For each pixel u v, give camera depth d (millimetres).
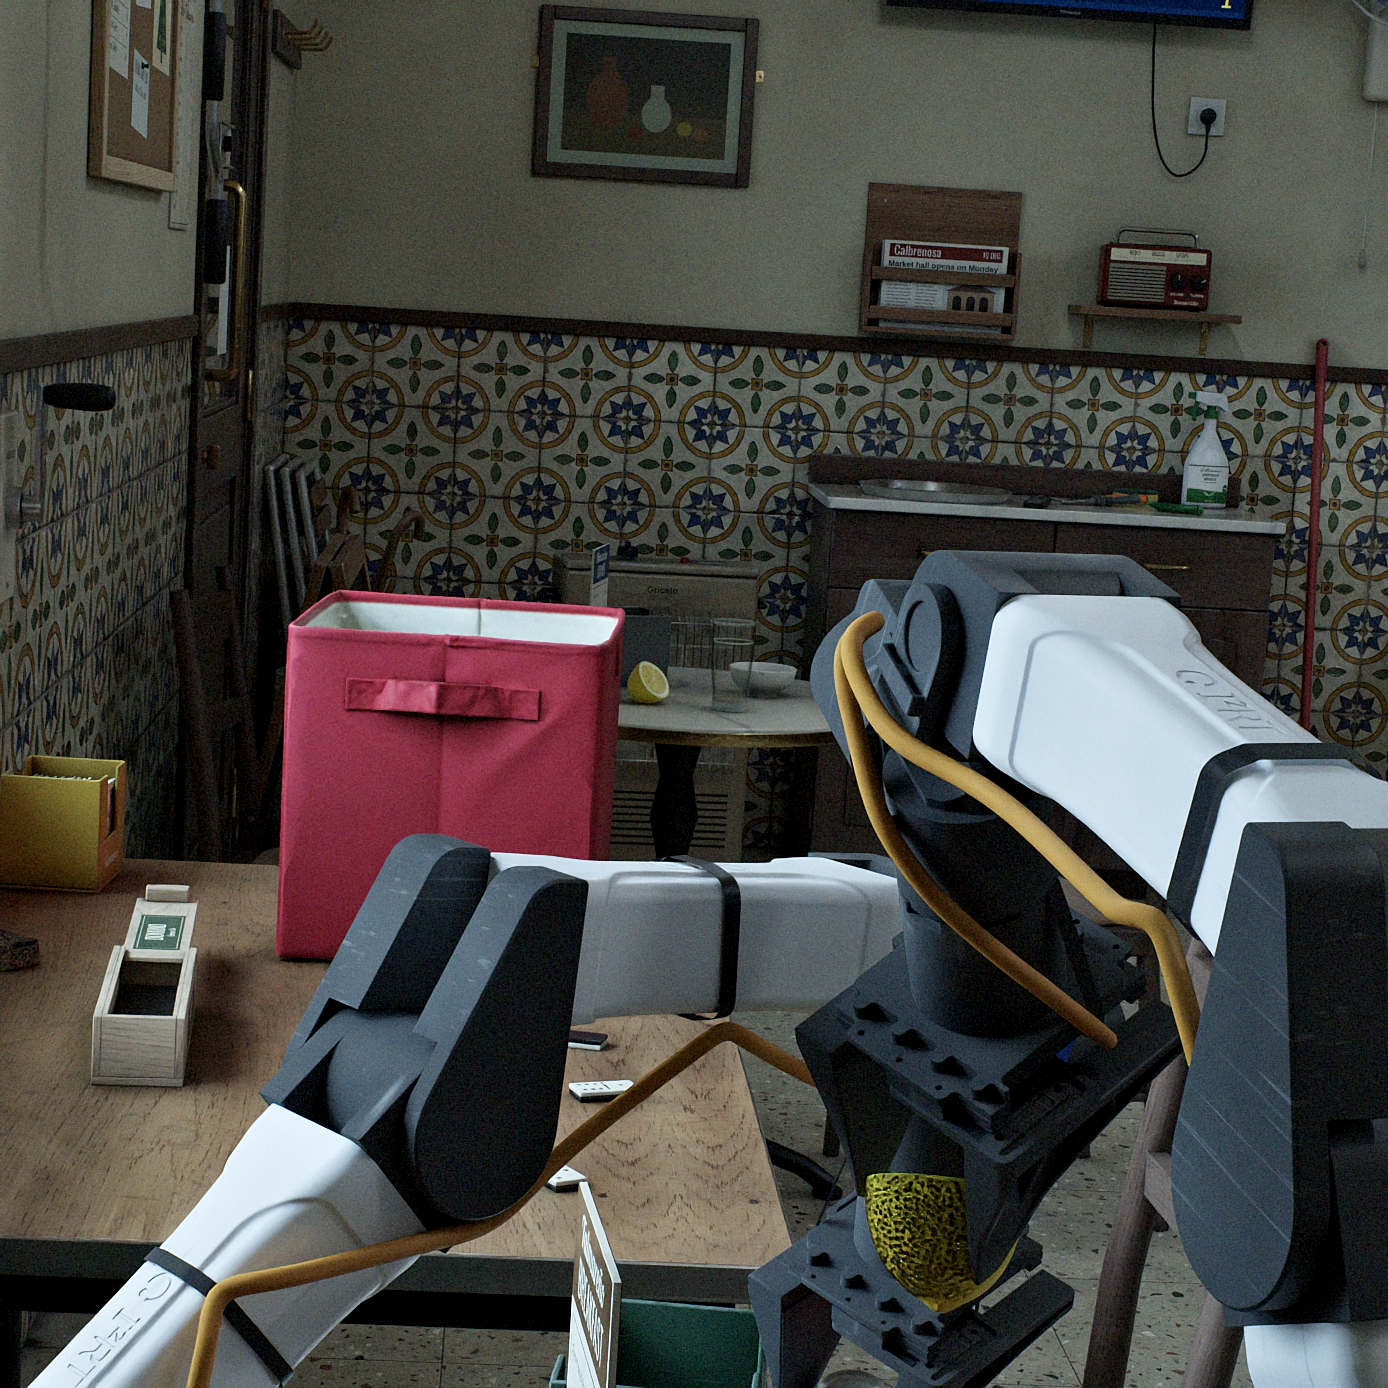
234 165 5539
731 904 1103
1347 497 6870
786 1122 4658
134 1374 966
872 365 6759
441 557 6769
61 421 3430
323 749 2393
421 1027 1019
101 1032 2027
